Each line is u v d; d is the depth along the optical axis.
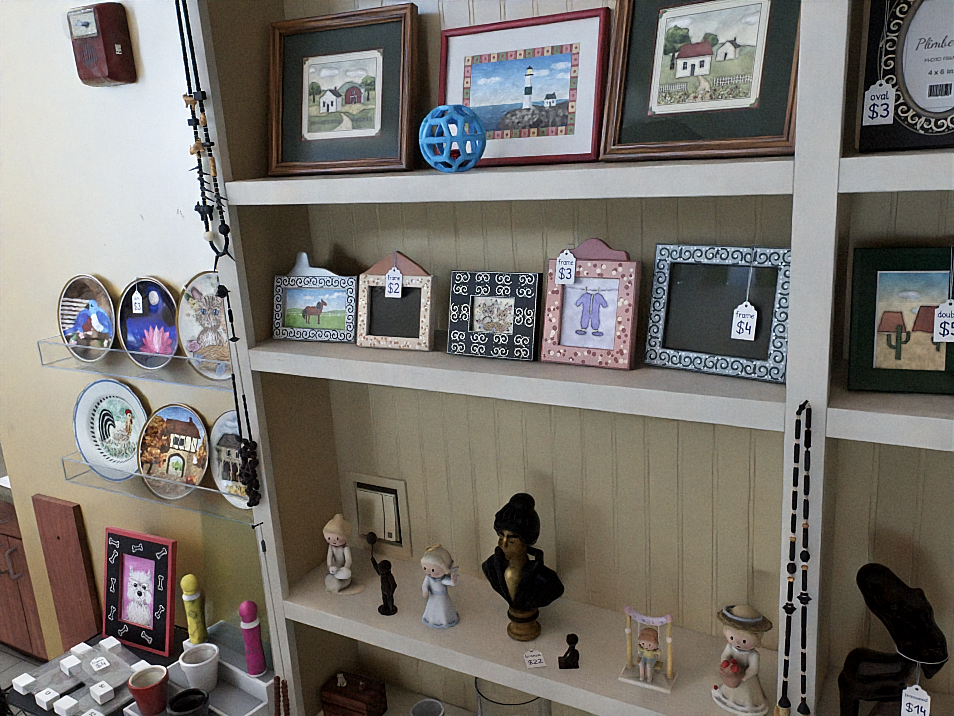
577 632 1.300
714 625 1.267
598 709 1.164
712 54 0.994
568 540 1.361
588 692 1.165
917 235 0.998
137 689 1.571
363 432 1.528
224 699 1.579
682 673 1.190
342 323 1.334
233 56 1.290
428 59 1.264
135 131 1.640
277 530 1.423
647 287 1.182
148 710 1.593
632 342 1.075
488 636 1.305
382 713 1.574
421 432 1.459
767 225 1.080
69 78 1.695
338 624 1.391
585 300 1.115
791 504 0.949
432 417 1.438
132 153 1.661
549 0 1.148
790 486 0.945
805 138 0.845
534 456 1.352
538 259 1.257
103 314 1.818
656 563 1.290
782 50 0.939
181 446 1.786
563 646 1.268
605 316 1.100
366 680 1.583
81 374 1.938
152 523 1.950
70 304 1.866
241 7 1.297
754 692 1.102
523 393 1.092
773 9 0.946
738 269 1.024
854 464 1.103
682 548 1.261
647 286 1.182
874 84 0.884
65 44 1.675
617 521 1.306
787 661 0.989
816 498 0.933
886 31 0.878
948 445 0.853
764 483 1.170
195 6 1.201
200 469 1.751
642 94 1.054
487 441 1.392
